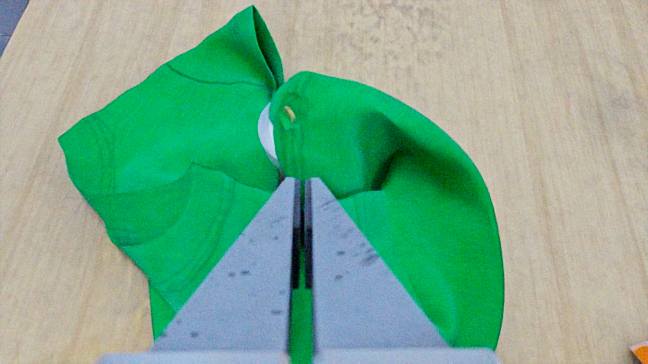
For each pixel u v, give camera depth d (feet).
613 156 0.897
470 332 0.669
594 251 0.797
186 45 0.930
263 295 0.295
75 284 0.693
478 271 0.687
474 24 1.035
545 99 0.950
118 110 0.824
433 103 0.918
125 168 0.773
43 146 0.795
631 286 0.773
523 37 1.030
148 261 0.645
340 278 0.315
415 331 0.267
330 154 0.613
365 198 0.638
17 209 0.739
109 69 0.885
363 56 0.960
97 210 0.695
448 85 0.944
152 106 0.842
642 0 1.126
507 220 0.810
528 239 0.797
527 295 0.749
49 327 0.662
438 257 0.707
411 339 0.260
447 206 0.720
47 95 0.844
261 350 0.249
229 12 0.984
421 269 0.679
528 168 0.866
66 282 0.693
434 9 1.046
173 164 0.760
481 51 0.998
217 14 0.978
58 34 0.913
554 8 1.084
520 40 1.024
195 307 0.282
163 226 0.650
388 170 0.759
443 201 0.722
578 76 0.989
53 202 0.750
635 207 0.847
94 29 0.927
